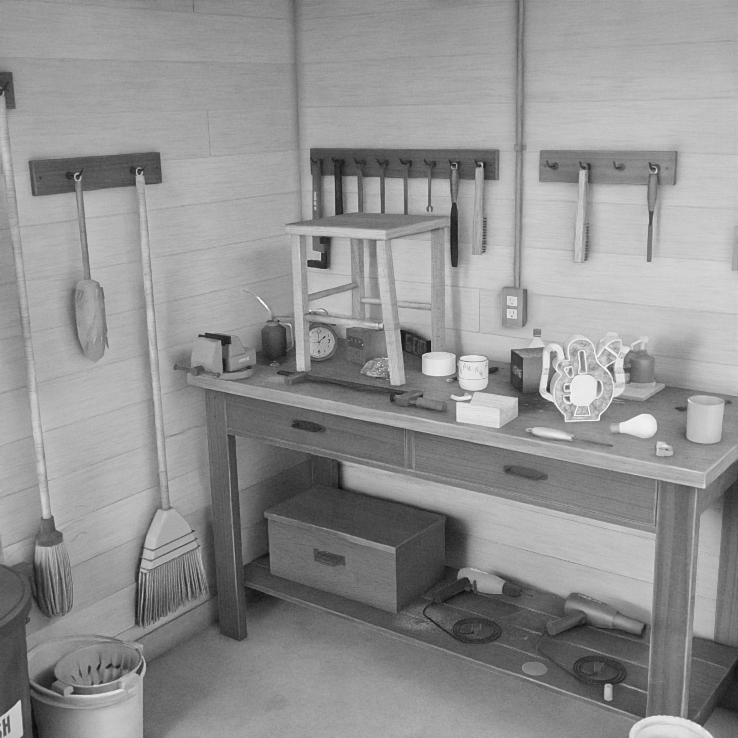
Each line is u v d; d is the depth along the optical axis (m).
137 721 2.663
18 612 2.239
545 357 2.524
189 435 3.232
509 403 2.592
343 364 3.173
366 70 3.244
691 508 2.273
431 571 3.194
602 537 3.106
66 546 2.895
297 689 3.033
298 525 3.197
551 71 2.875
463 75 3.043
